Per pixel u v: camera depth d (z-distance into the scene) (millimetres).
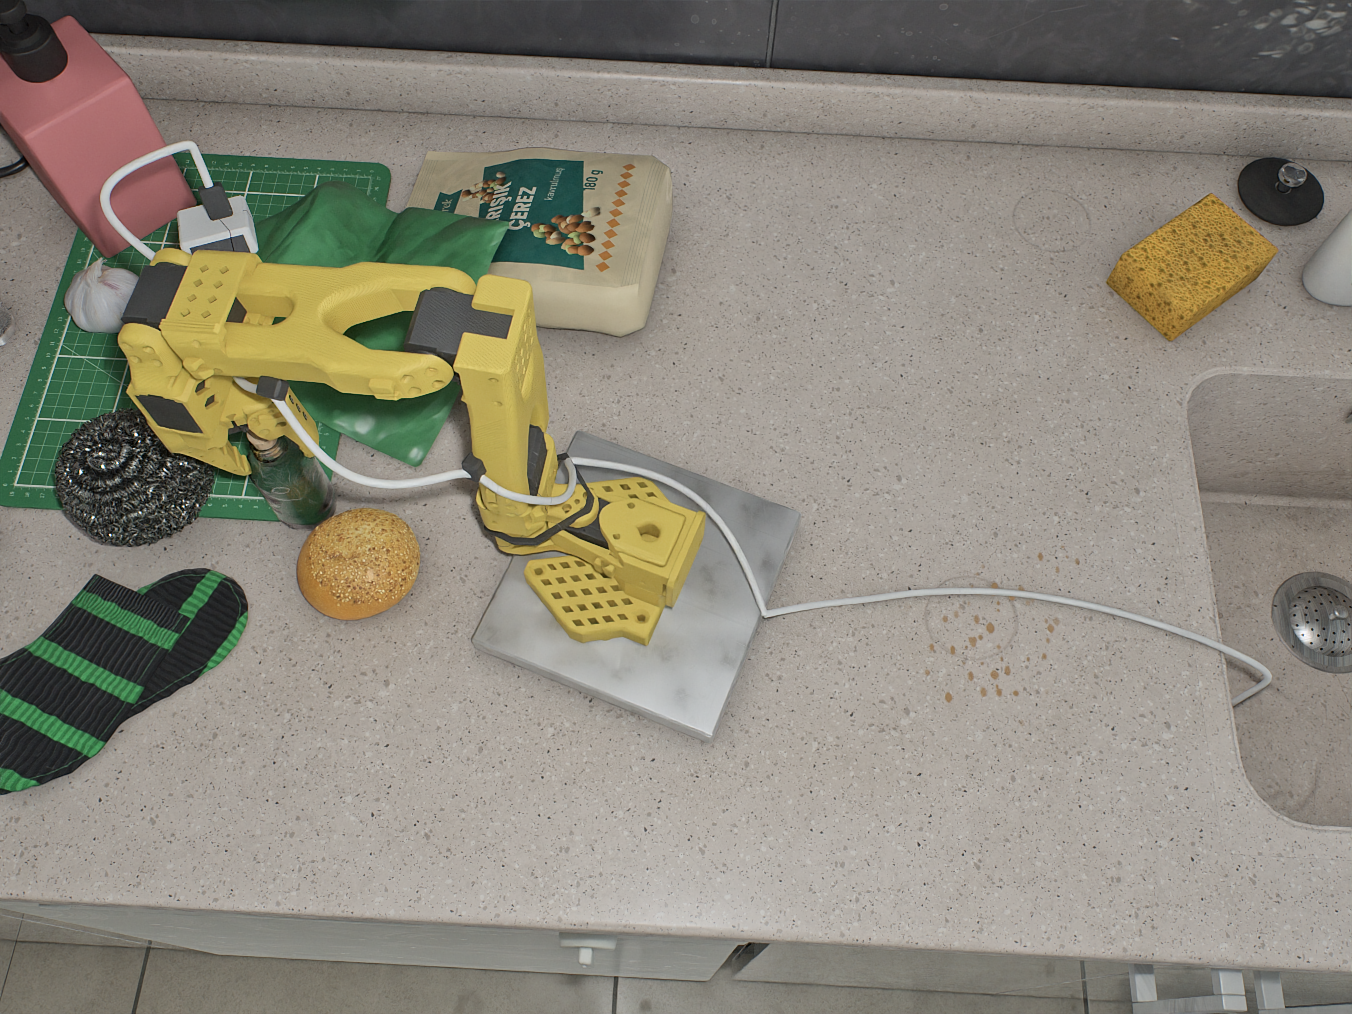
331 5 836
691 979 1358
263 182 869
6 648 715
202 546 746
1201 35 822
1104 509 770
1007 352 821
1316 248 865
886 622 733
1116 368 817
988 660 724
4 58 745
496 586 739
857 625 732
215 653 711
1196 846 678
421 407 783
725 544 734
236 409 595
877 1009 1466
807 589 742
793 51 854
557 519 663
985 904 662
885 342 823
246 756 690
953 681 718
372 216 850
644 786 687
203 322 513
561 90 874
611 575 672
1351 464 916
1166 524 766
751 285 841
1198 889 668
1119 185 887
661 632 709
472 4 829
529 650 702
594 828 676
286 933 1013
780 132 903
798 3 814
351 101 895
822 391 804
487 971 1476
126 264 835
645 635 690
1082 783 693
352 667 714
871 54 853
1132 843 678
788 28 835
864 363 815
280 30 860
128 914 912
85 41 755
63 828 670
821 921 657
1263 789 863
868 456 783
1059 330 830
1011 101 861
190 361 526
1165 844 678
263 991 1461
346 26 853
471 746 695
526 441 573
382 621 727
